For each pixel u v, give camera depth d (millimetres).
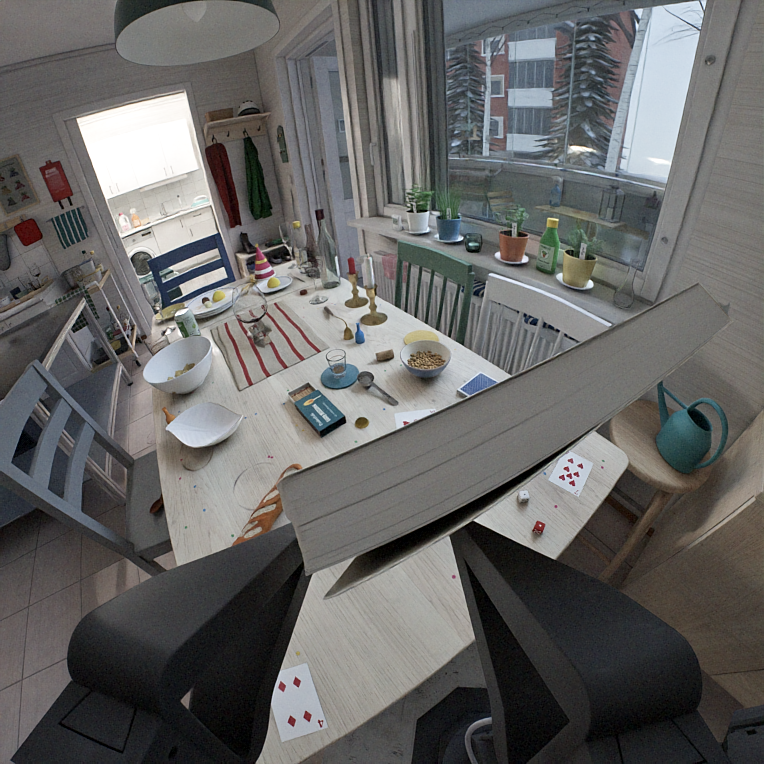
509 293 845
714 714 509
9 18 716
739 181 433
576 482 504
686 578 538
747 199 436
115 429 1753
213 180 2357
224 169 2303
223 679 54
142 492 869
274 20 427
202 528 492
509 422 61
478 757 245
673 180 587
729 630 451
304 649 347
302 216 2573
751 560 392
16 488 438
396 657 336
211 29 457
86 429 773
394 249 1728
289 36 1429
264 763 235
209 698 51
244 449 629
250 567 61
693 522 595
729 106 399
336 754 320
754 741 72
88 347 2081
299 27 1315
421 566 433
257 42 493
